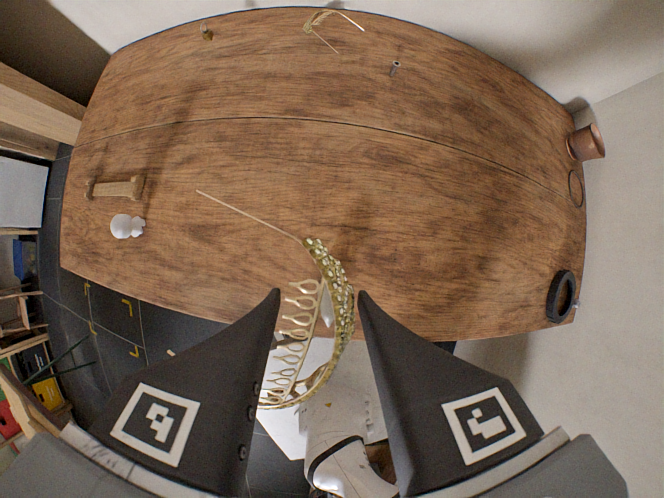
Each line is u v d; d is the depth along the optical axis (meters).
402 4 0.245
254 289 0.307
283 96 0.295
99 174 0.294
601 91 0.174
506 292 0.312
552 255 0.312
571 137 0.273
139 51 0.279
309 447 0.310
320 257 0.089
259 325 0.075
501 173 0.303
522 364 0.486
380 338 0.072
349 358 0.468
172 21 0.263
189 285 0.306
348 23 0.287
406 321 0.311
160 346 1.041
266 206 0.302
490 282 0.311
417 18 0.274
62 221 0.295
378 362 0.066
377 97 0.296
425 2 0.222
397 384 0.052
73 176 0.291
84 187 0.294
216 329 1.038
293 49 0.290
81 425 1.093
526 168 0.303
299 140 0.299
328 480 0.232
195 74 0.289
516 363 0.516
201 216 0.301
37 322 1.027
